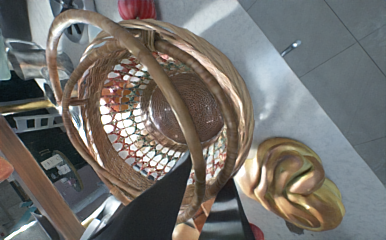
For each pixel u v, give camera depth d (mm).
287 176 178
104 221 280
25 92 2779
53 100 369
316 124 179
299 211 179
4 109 414
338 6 688
